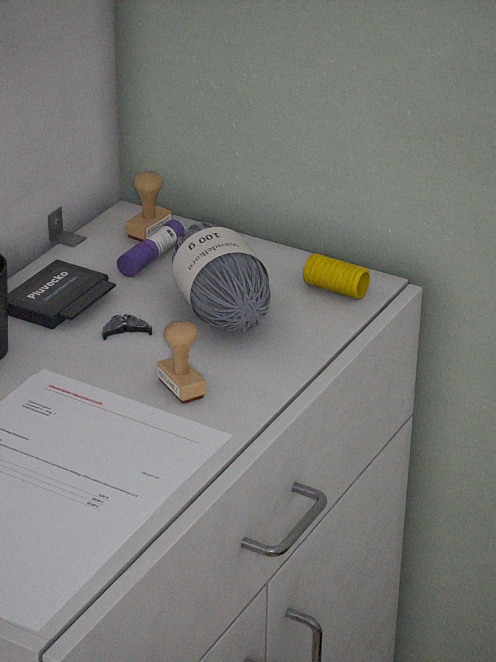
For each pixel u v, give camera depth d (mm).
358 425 1637
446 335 1737
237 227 1814
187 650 1411
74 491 1380
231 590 1462
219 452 1434
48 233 1765
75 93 1738
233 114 1747
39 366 1551
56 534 1330
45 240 1764
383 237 1721
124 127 1831
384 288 1687
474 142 1615
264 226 1795
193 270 1583
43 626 1236
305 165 1730
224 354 1573
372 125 1666
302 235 1774
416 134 1644
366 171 1695
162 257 1739
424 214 1682
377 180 1693
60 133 1733
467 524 1840
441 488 1836
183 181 1823
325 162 1715
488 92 1582
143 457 1423
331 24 1636
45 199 1742
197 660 1436
